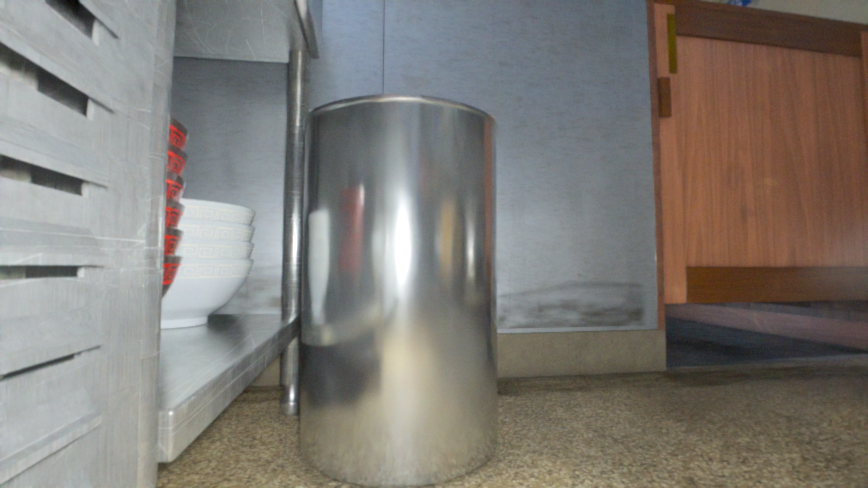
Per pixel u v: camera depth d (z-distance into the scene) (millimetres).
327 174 512
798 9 1430
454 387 489
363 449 469
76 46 128
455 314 495
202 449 560
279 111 899
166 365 332
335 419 484
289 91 731
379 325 475
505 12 987
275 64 903
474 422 506
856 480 470
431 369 478
